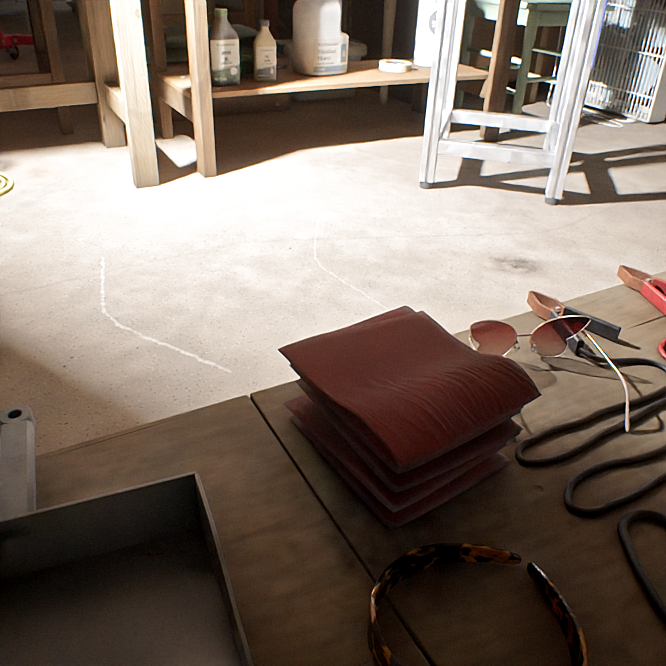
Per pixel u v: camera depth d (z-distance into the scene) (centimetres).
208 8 381.8
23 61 329.2
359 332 55.5
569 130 156.5
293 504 49.7
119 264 127.8
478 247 141.6
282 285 122.6
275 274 126.5
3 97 176.5
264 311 113.9
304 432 56.6
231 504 49.5
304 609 41.9
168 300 116.0
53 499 49.1
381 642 36.5
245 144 204.7
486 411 45.6
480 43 266.1
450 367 48.9
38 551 42.2
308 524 48.1
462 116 197.9
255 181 174.0
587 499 51.2
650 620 41.8
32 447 46.9
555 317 73.2
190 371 97.5
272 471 52.7
